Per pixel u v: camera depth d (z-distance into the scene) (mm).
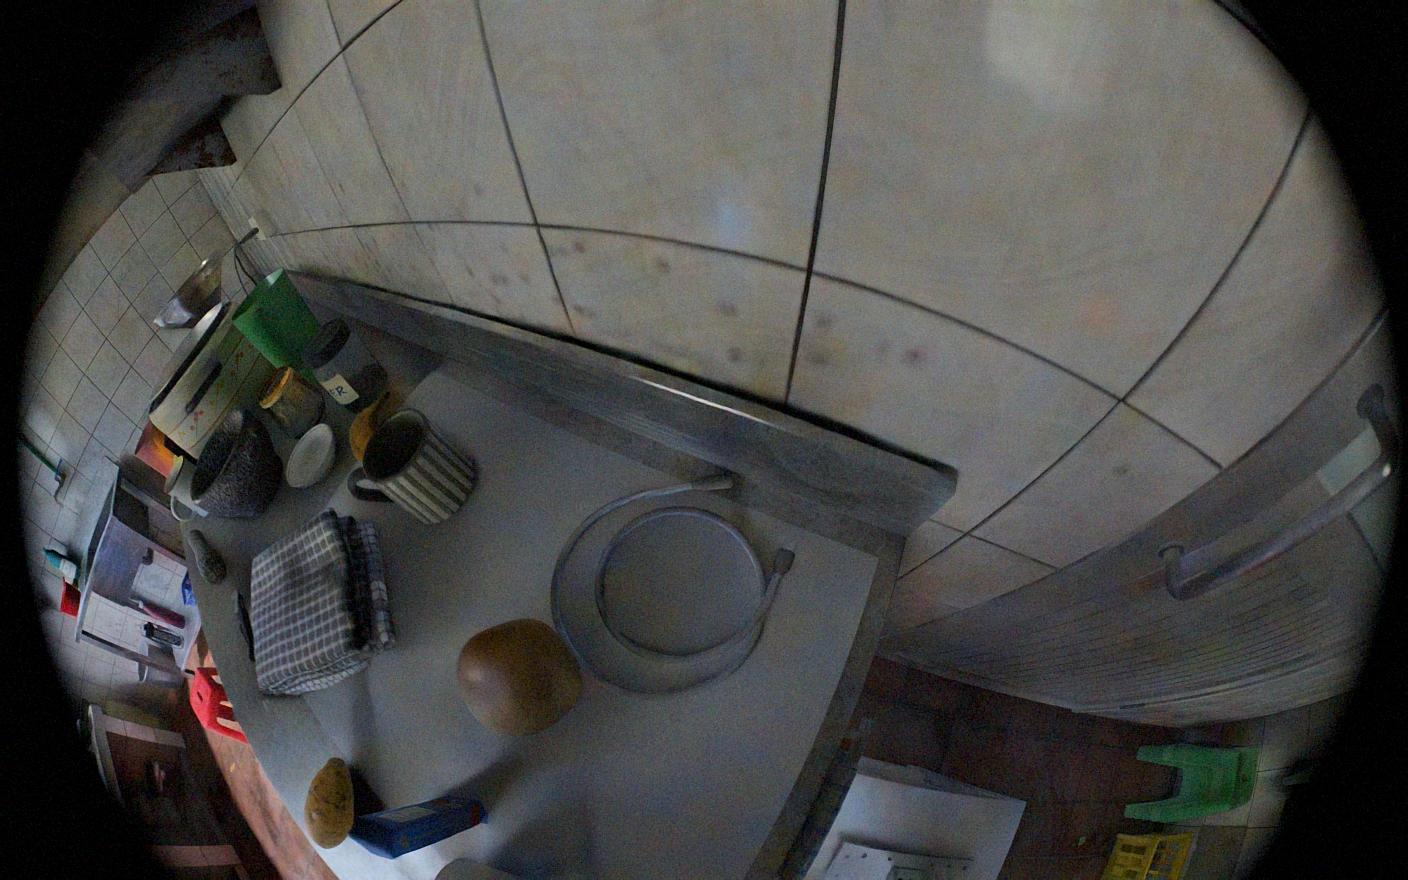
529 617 287
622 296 274
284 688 192
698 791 215
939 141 113
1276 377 62
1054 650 467
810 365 250
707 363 295
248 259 927
